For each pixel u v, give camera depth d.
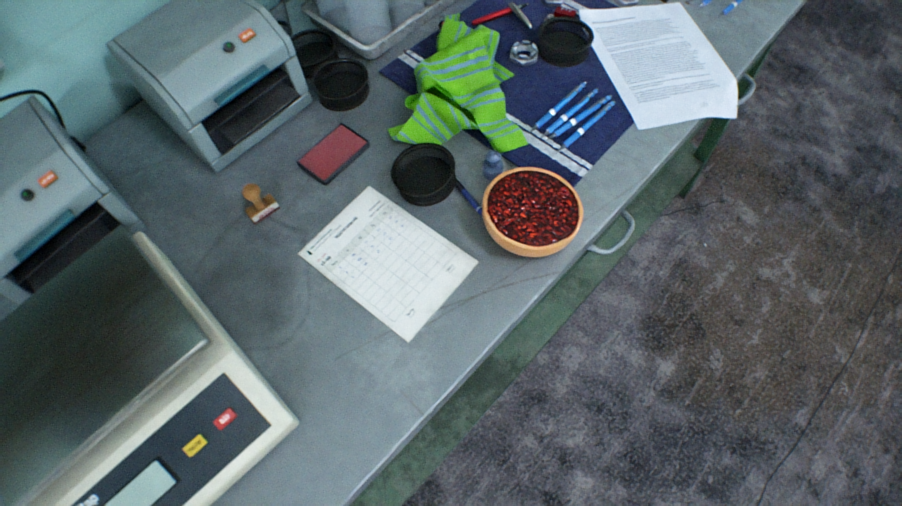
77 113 0.838
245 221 0.773
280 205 0.784
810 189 1.700
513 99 0.855
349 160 0.804
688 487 1.301
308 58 0.922
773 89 1.914
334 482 0.601
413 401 0.641
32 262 0.661
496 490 1.323
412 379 0.653
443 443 1.206
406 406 0.638
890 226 1.621
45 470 0.504
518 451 1.365
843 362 1.425
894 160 1.744
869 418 1.347
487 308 0.693
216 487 0.566
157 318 0.580
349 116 0.860
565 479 1.328
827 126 1.824
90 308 0.590
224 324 0.699
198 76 0.706
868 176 1.716
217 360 0.586
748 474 1.306
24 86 0.743
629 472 1.327
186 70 0.701
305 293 0.715
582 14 0.926
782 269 1.569
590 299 1.553
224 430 0.576
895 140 1.786
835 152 1.768
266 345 0.682
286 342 0.683
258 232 0.763
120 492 0.536
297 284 0.722
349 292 0.709
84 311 0.588
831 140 1.793
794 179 1.720
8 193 0.613
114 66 0.840
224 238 0.761
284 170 0.814
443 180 0.777
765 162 1.757
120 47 0.737
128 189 0.813
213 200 0.794
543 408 1.413
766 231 1.633
